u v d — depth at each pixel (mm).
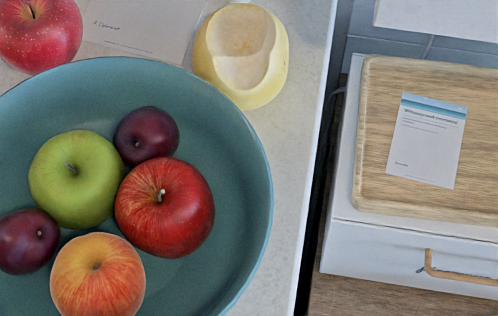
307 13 800
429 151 927
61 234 687
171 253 647
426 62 956
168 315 646
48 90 687
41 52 707
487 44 1070
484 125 944
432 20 529
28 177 652
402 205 875
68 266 605
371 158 924
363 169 917
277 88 710
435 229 893
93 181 637
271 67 691
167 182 637
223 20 710
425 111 951
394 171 916
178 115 709
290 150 733
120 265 608
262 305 670
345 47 1124
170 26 790
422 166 919
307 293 1242
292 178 721
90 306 598
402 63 960
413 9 522
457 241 889
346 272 1021
